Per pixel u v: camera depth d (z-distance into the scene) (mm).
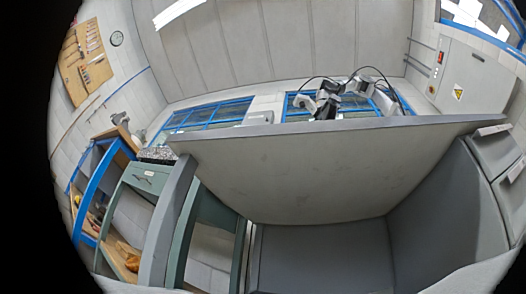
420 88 1584
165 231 162
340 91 514
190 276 449
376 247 521
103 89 796
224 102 1941
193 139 253
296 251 572
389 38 1567
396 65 1826
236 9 1379
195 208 358
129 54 1170
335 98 355
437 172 303
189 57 1758
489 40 357
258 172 319
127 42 1046
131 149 556
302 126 244
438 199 281
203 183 390
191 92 2193
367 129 228
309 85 1899
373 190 390
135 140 702
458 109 833
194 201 362
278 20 1525
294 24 1564
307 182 344
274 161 288
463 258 110
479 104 570
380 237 554
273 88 1952
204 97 2140
